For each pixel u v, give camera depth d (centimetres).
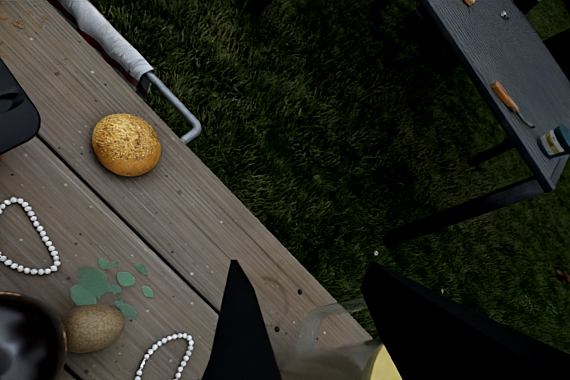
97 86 44.7
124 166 40.4
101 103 44.1
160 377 36.2
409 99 253.1
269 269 48.1
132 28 144.9
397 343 9.9
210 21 175.3
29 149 37.7
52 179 37.8
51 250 35.0
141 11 152.1
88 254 37.0
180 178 46.1
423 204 210.7
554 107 172.7
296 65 195.4
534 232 273.9
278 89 177.8
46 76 41.7
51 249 35.0
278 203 154.5
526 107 146.9
